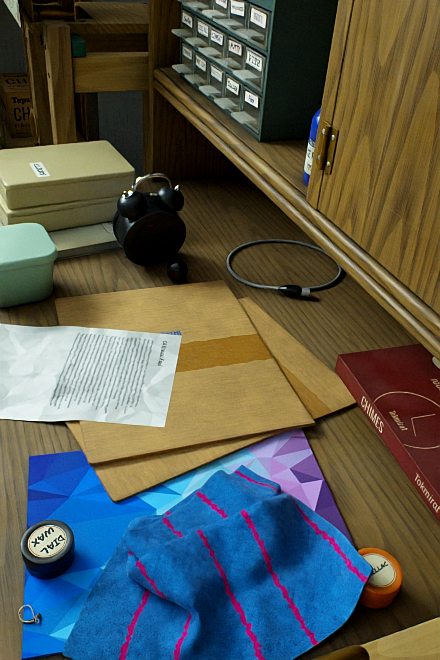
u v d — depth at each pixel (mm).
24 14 993
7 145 1373
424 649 415
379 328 751
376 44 450
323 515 518
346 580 452
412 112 427
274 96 685
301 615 444
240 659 419
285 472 553
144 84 1008
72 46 933
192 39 888
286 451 574
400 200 454
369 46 458
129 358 662
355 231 514
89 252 851
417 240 443
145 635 425
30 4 939
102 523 497
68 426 580
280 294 799
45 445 564
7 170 841
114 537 488
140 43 1202
